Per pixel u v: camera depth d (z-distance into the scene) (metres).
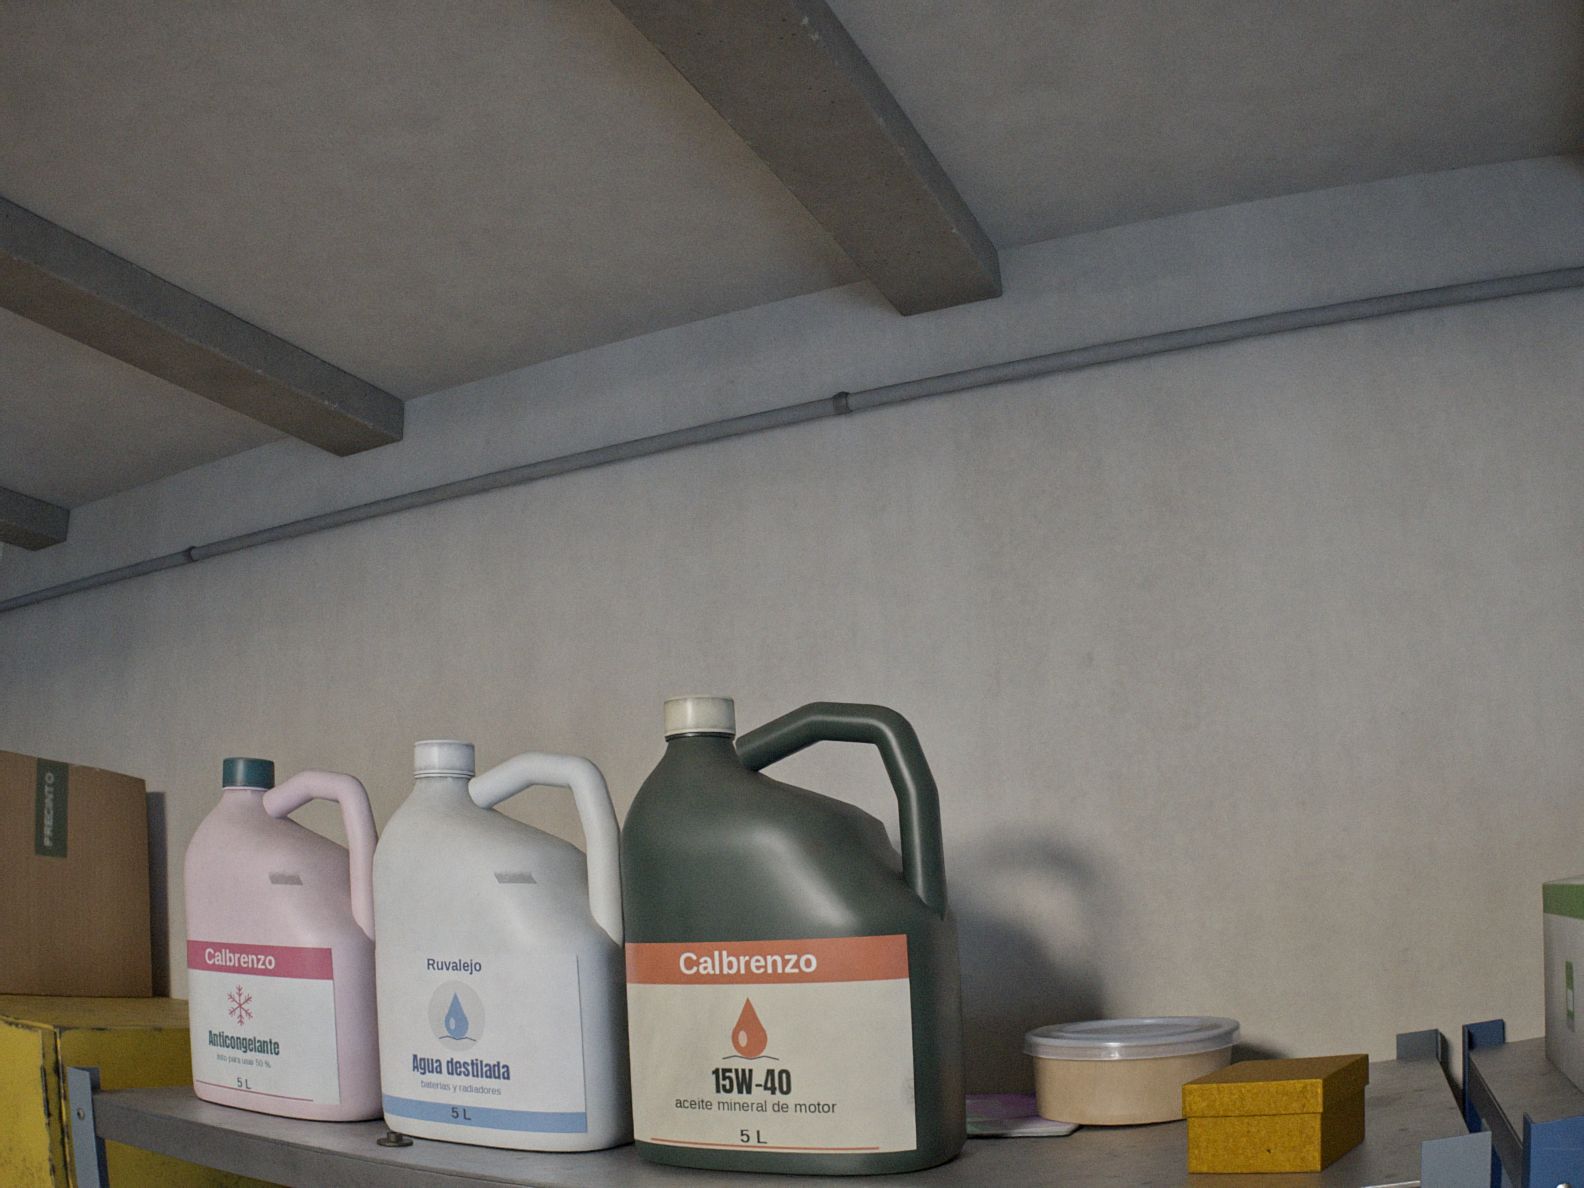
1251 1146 0.586
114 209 0.996
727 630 1.225
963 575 1.141
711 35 0.795
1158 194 1.093
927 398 1.192
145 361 1.187
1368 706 0.970
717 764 0.811
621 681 1.261
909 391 1.179
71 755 1.620
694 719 0.832
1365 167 1.032
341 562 1.455
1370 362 1.026
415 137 0.960
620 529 1.300
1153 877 1.014
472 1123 0.799
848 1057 0.702
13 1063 0.912
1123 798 1.040
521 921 0.823
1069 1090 0.797
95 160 0.919
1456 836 0.916
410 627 1.388
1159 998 0.988
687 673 1.232
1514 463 0.955
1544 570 0.927
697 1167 0.724
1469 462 0.972
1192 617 1.048
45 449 1.505
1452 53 0.856
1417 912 0.916
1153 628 1.060
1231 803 1.001
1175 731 1.034
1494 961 0.879
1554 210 0.974
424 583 1.393
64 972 1.272
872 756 1.139
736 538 1.242
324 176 0.998
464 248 1.140
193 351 1.179
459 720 1.333
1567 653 0.906
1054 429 1.134
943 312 1.204
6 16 0.721
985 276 1.141
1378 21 0.829
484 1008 0.814
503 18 0.828
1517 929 0.877
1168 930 0.999
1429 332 1.007
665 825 0.783
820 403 1.213
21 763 1.273
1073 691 1.077
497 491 1.377
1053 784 1.067
